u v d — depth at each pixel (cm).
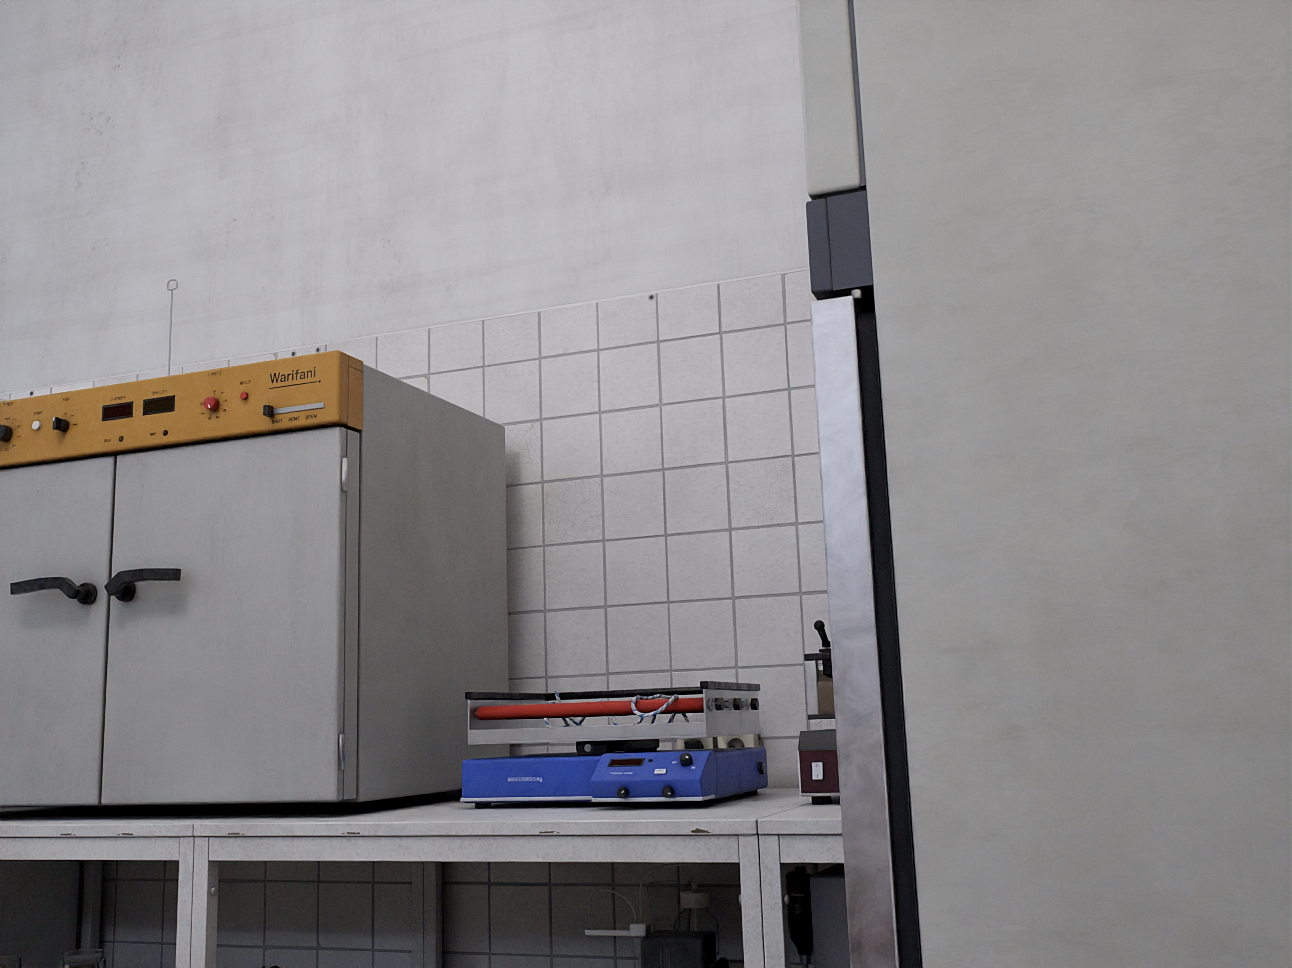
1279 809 94.6
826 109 116.7
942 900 101.8
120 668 240.4
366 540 236.6
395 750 238.8
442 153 325.0
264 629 230.5
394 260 324.6
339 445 231.7
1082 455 103.7
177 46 362.9
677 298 294.3
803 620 271.5
